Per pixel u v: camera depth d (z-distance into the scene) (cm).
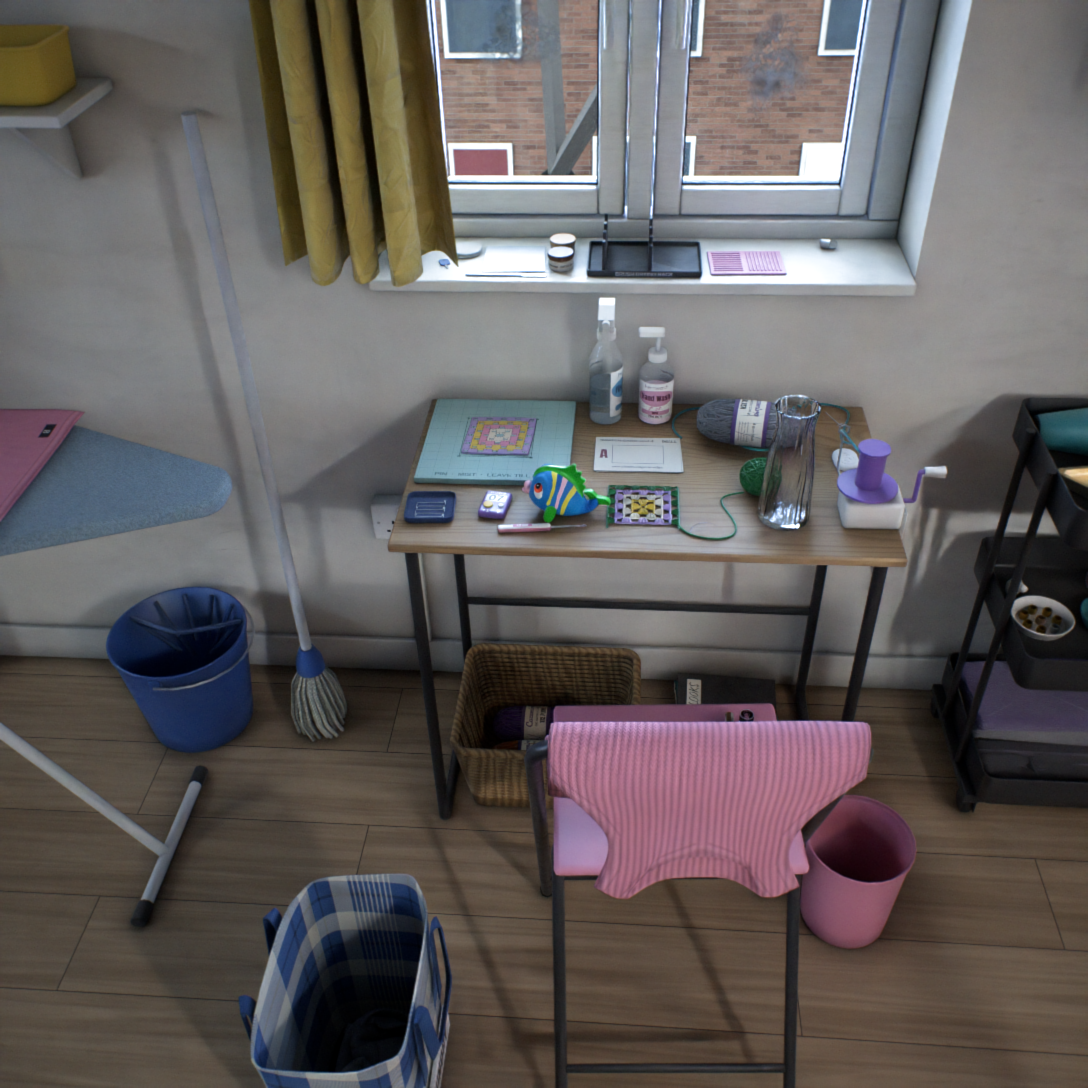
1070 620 197.9
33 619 252.3
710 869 137.4
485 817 218.0
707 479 181.7
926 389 197.4
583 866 153.2
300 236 181.5
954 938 194.7
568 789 126.4
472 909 201.7
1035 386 195.4
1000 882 203.5
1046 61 162.3
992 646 195.6
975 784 207.4
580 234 202.0
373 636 246.8
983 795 205.5
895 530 169.5
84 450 165.9
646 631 239.7
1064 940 194.0
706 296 189.5
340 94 156.3
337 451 216.1
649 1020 184.1
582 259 194.3
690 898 202.3
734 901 201.6
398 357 201.8
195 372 207.3
